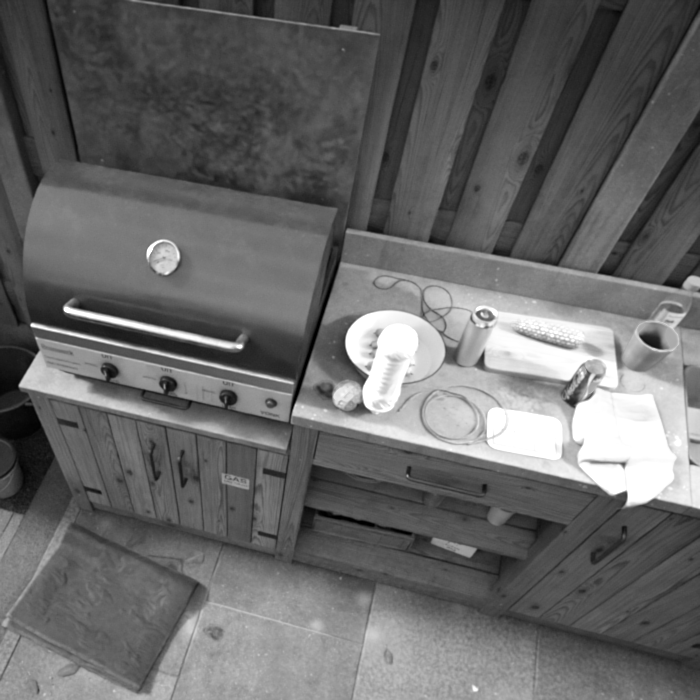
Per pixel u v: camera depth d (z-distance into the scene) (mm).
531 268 1710
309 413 1590
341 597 2336
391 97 1515
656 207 1565
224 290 1461
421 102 1506
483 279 1779
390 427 1569
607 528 1657
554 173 1558
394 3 1357
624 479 1490
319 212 1468
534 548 1909
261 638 2262
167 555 2420
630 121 1420
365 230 1836
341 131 1547
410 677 2193
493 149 1550
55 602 2309
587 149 1492
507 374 1645
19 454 2649
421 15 1387
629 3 1250
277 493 1982
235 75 1505
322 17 1415
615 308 1741
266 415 1692
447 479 1672
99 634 2248
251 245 1440
